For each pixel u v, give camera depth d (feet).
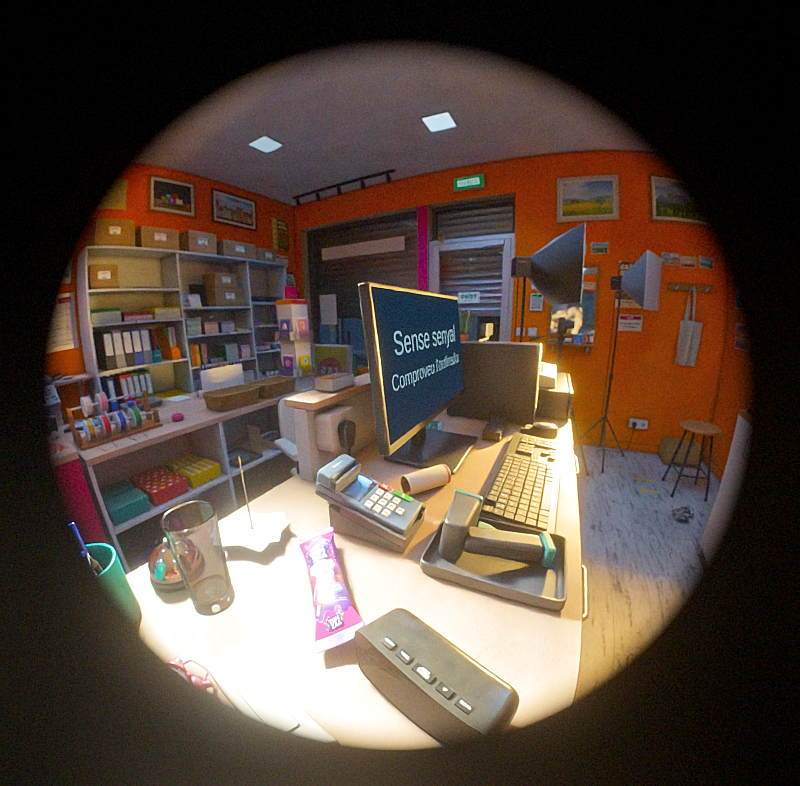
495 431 2.928
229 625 1.111
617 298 8.884
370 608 1.228
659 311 8.414
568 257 5.362
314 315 14.922
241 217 11.273
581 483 7.840
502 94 6.049
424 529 1.731
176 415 4.582
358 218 12.367
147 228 7.574
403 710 0.799
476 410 3.536
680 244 7.693
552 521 1.692
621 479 7.895
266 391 5.809
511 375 3.271
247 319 11.223
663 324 8.437
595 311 9.203
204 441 5.217
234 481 5.495
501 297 10.581
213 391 5.393
